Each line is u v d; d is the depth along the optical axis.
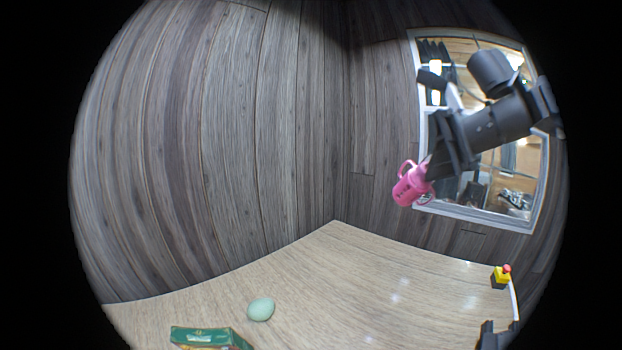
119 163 0.136
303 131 0.631
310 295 0.337
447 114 0.136
